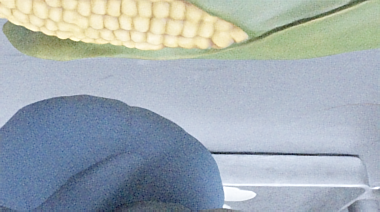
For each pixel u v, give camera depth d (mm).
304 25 134
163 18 138
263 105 313
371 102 317
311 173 369
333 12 132
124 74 275
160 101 302
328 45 142
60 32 149
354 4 132
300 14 134
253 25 137
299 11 134
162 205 64
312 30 136
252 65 275
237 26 138
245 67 276
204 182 72
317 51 145
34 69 267
